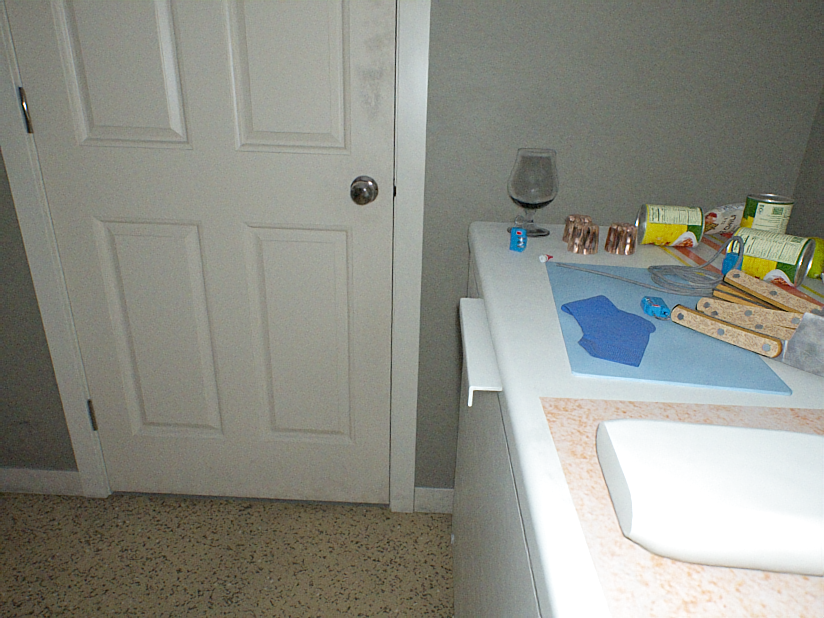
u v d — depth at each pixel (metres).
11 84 1.194
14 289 1.390
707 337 0.656
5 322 1.425
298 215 1.297
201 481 1.594
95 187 1.288
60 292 1.372
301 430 1.528
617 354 0.598
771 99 1.171
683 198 1.253
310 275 1.353
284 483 1.587
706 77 1.159
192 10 1.145
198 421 1.521
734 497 0.337
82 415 1.503
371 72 1.177
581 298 0.767
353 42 1.157
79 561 1.396
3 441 1.565
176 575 1.366
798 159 1.214
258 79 1.192
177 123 1.238
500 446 0.612
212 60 1.179
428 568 1.409
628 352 0.604
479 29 1.140
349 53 1.165
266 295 1.376
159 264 1.355
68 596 1.301
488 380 0.586
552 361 0.593
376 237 1.310
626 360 0.584
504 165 1.239
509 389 0.547
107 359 1.456
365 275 1.346
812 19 1.114
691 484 0.347
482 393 0.829
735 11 1.113
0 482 1.602
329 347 1.424
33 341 1.443
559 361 0.593
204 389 1.483
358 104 1.202
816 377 0.577
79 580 1.343
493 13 1.128
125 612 1.267
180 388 1.484
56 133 1.245
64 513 1.547
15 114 1.217
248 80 1.197
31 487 1.605
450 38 1.148
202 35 1.161
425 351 1.417
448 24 1.139
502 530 0.572
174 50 1.185
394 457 1.520
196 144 1.244
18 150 1.245
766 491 0.343
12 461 1.590
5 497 1.598
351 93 1.194
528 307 0.738
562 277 0.851
